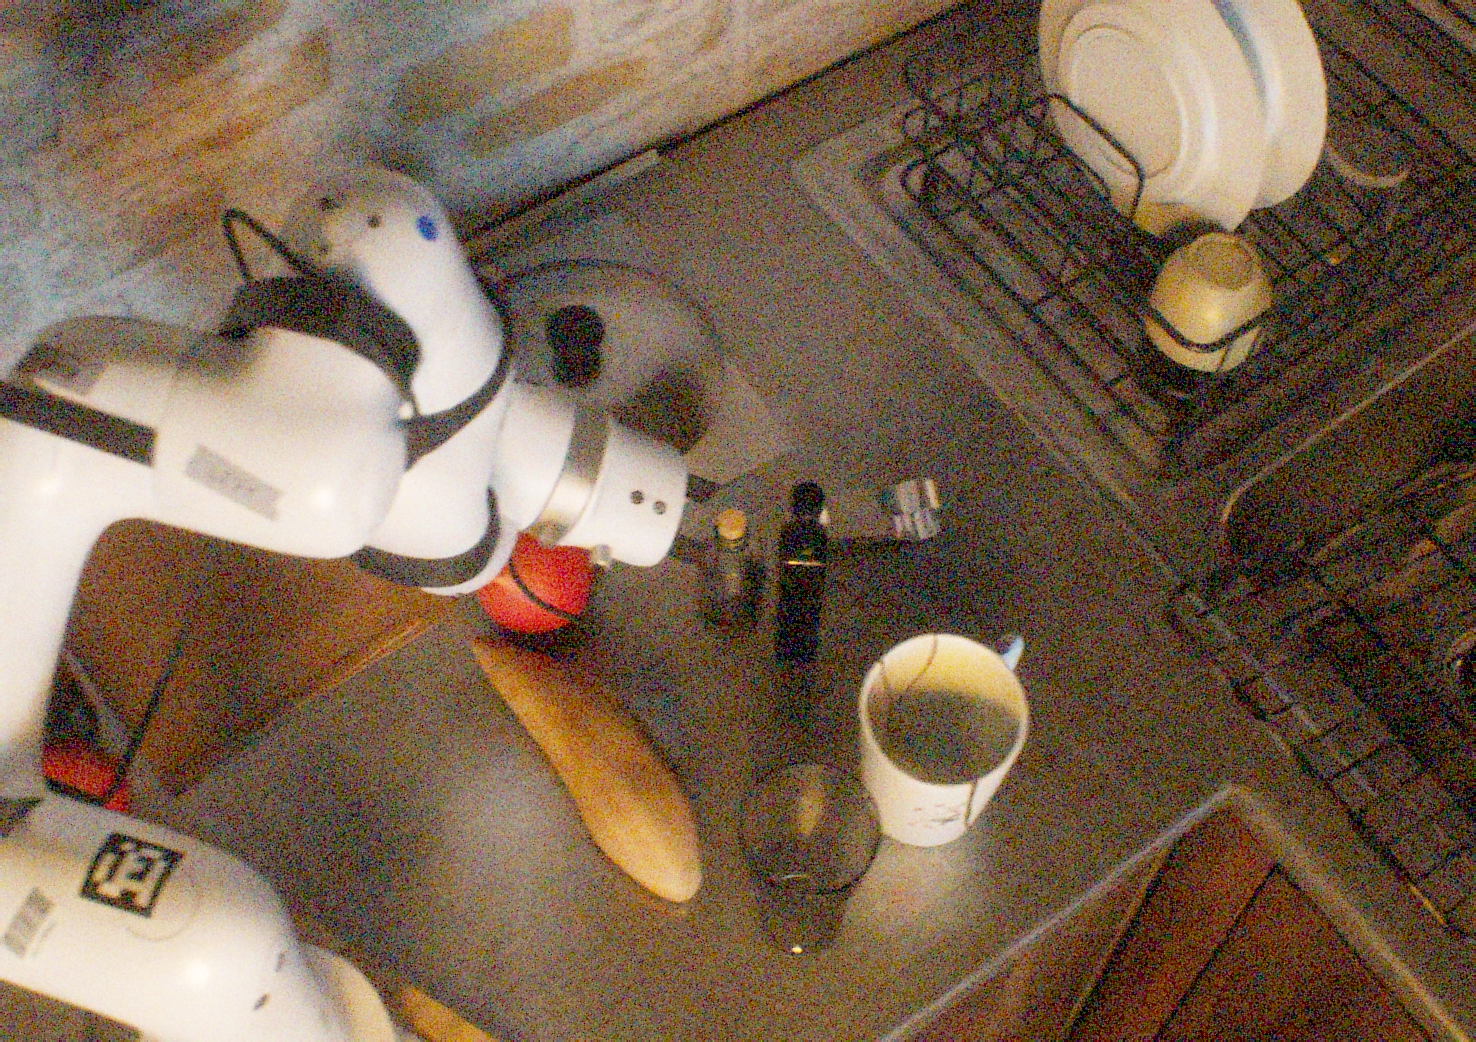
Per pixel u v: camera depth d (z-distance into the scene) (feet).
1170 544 3.702
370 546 2.909
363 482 2.320
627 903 3.282
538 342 3.857
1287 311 4.068
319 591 3.619
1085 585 3.659
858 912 3.275
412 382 2.448
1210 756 3.449
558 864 3.322
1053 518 3.748
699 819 3.375
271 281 2.358
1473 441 4.463
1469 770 3.868
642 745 3.275
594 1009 3.171
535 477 3.116
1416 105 4.441
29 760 2.415
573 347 3.747
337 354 2.312
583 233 4.162
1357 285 4.128
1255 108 3.576
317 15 3.413
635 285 3.984
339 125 3.641
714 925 3.260
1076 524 3.740
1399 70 4.512
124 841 2.307
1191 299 3.770
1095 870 3.321
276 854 3.324
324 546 2.341
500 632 3.589
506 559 3.141
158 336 2.363
